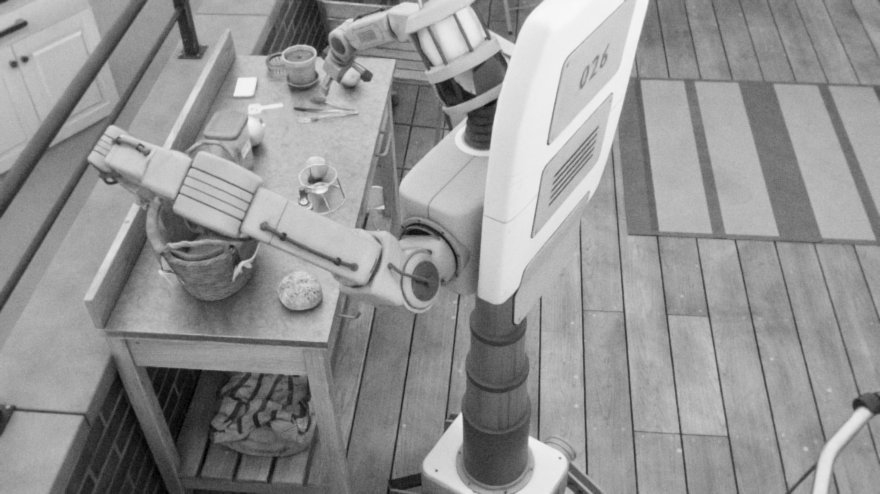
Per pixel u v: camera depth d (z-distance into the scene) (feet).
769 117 13.102
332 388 6.935
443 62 4.917
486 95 4.943
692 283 10.718
